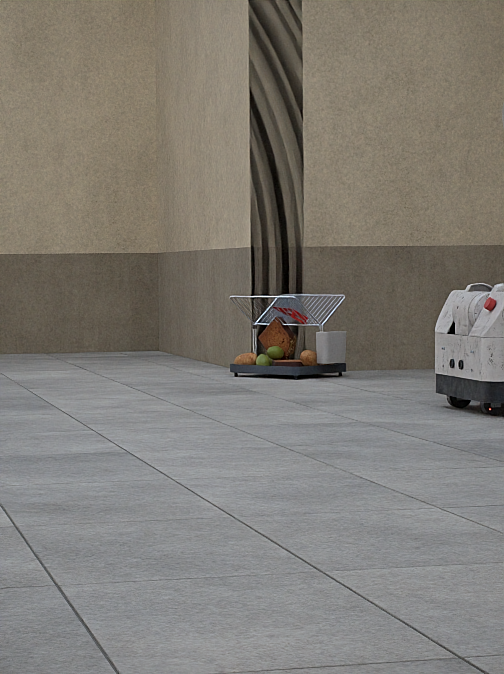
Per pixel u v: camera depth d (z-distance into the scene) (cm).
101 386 681.6
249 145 753.1
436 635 215.4
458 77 773.8
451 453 424.4
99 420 527.9
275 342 735.2
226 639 214.3
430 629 219.0
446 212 774.9
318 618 226.5
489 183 779.1
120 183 965.9
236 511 327.1
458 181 775.7
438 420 515.8
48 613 231.7
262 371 721.2
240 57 765.4
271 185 756.0
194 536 297.1
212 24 820.5
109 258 966.1
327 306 763.9
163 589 248.1
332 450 434.3
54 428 502.6
